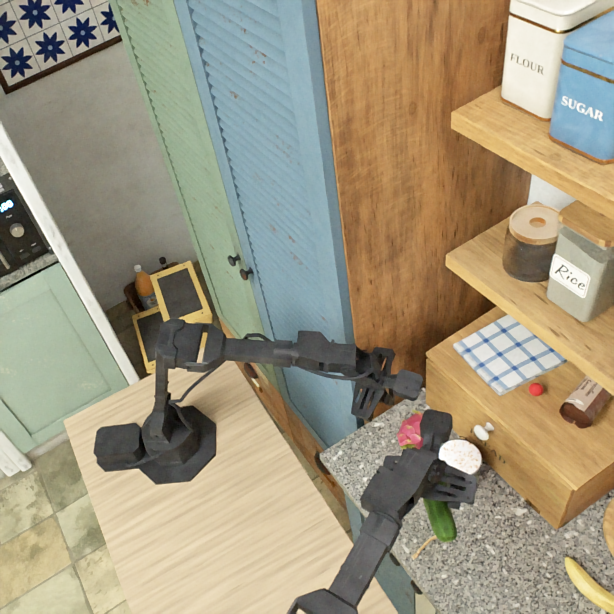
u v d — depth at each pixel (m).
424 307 1.425
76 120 2.573
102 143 2.685
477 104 1.067
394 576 1.740
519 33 0.952
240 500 1.473
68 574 2.435
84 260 2.986
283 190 1.264
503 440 1.317
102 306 3.198
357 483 1.480
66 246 2.216
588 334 1.115
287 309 1.650
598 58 0.827
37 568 2.478
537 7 0.900
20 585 2.448
